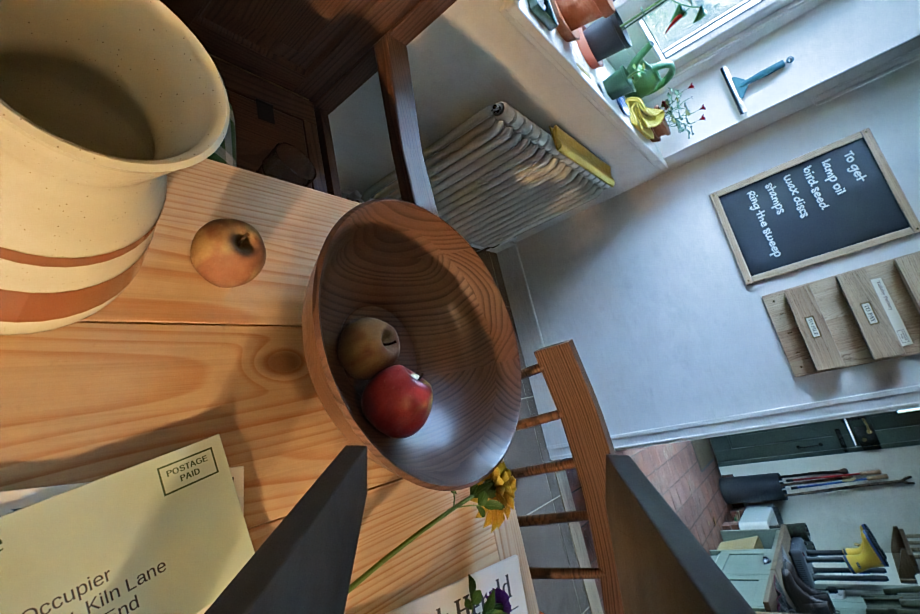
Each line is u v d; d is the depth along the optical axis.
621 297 2.041
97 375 0.333
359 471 0.092
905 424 3.625
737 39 1.640
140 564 0.311
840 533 3.786
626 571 0.080
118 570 0.301
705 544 3.380
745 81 1.656
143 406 0.348
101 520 0.303
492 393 0.566
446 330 0.599
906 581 3.128
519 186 1.531
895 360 1.490
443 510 0.541
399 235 0.543
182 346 0.384
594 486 0.687
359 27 0.899
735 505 4.237
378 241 0.528
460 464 0.473
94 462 0.316
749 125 1.727
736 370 1.755
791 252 1.672
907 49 1.469
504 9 0.973
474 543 0.561
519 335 2.322
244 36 0.873
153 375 0.360
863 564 3.017
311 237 0.528
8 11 0.182
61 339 0.325
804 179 1.666
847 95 1.617
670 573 0.061
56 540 0.284
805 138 1.681
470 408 0.557
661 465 3.245
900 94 1.533
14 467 0.286
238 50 0.890
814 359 1.556
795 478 3.992
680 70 1.747
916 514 3.529
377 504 0.476
